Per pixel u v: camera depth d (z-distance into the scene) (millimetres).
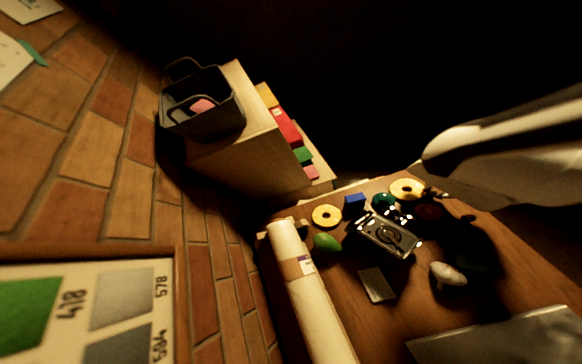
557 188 192
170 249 292
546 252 979
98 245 211
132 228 276
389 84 1862
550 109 130
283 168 594
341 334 348
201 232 408
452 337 341
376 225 411
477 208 390
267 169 573
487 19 1981
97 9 526
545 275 355
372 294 413
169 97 489
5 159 195
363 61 1565
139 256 252
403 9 1282
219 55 1244
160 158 420
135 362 190
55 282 171
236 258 473
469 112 1508
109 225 250
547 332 312
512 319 331
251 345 360
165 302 250
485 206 374
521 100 1428
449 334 345
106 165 294
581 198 189
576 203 194
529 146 139
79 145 273
